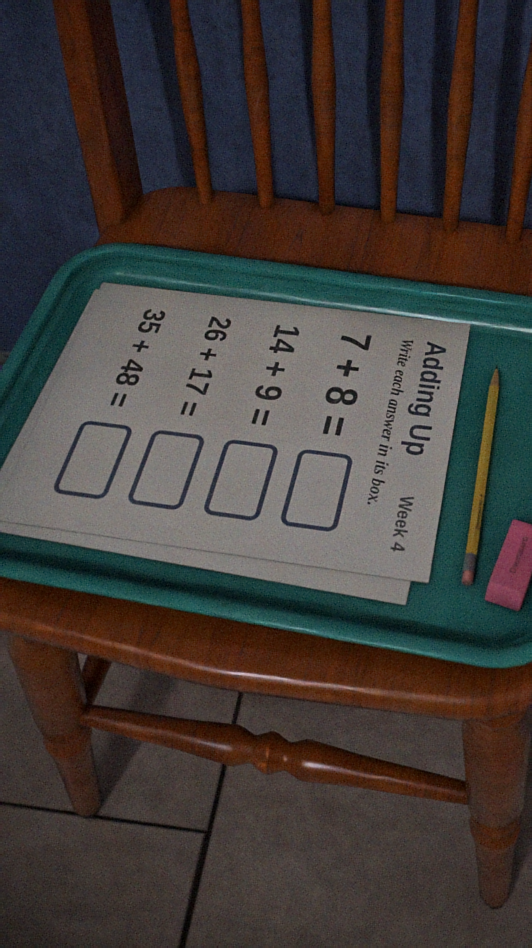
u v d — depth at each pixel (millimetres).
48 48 924
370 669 609
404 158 961
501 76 881
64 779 938
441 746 1049
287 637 623
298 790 1025
